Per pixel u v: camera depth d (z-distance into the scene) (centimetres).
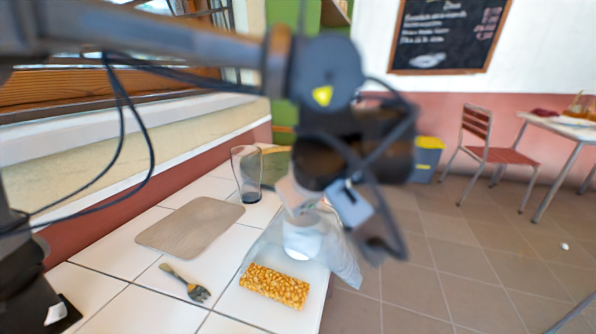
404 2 216.5
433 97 241.1
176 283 40.1
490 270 144.6
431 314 119.0
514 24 201.8
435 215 194.2
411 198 217.8
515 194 226.7
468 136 246.6
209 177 76.4
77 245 46.8
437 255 154.3
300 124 18.0
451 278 138.6
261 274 39.8
